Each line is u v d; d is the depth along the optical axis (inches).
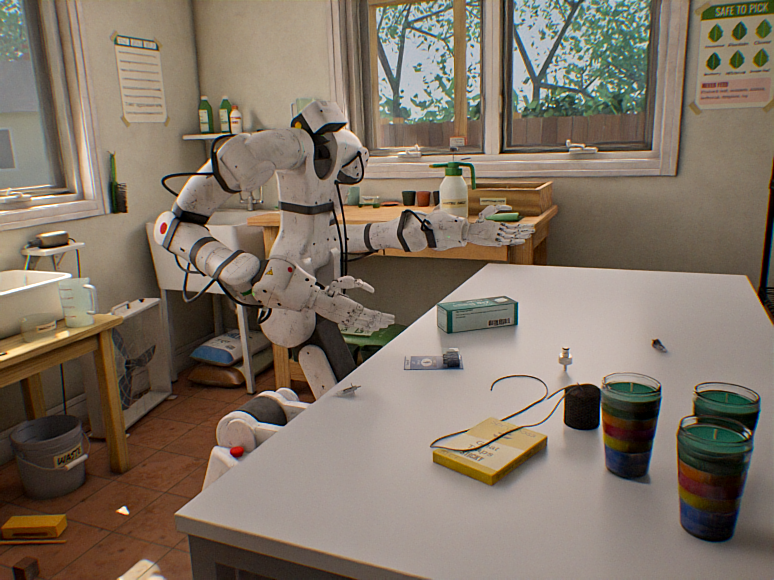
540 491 35.25
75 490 92.66
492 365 54.38
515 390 49.00
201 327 145.35
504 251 98.97
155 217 129.75
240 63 134.63
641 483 35.66
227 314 151.80
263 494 35.97
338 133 66.93
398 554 30.42
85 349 89.98
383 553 30.53
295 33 128.14
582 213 114.56
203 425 112.27
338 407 47.12
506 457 37.62
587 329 63.07
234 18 132.71
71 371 112.90
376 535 31.92
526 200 101.60
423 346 59.86
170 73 131.23
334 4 123.10
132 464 99.55
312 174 62.40
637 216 111.07
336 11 123.27
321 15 125.10
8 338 84.57
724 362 53.10
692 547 30.13
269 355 138.59
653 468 37.17
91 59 112.83
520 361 55.07
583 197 113.85
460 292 79.40
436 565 29.54
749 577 28.01
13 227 100.18
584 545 30.56
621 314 67.65
